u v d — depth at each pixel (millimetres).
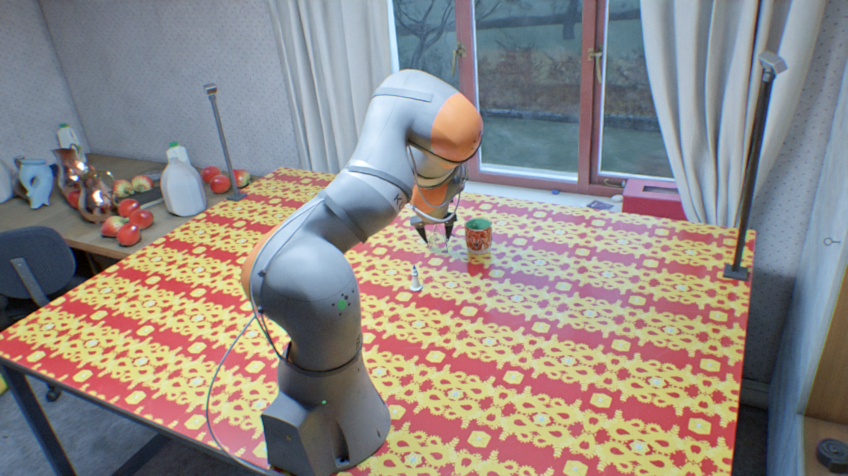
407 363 1446
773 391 2198
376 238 2002
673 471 1118
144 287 1849
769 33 1769
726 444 1160
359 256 1908
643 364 1376
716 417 1221
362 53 2337
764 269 2154
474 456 1188
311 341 1051
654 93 1943
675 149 1968
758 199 2054
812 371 1575
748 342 2310
